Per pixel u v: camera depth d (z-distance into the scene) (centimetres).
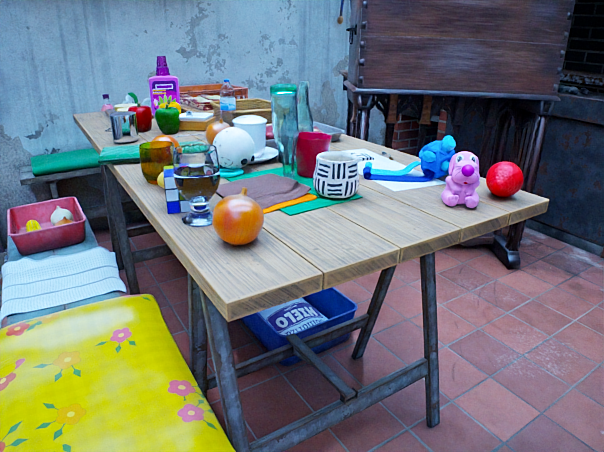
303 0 268.5
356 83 184.2
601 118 209.6
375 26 170.7
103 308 97.6
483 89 180.9
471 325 172.0
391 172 104.6
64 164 203.6
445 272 211.2
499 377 144.8
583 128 220.4
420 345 160.8
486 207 84.8
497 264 219.0
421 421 128.0
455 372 147.4
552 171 240.6
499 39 172.2
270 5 258.4
